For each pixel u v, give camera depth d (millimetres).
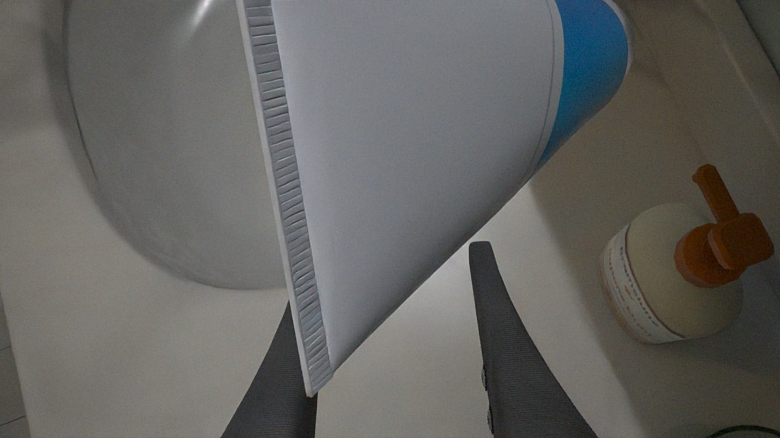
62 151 514
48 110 523
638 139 468
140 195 614
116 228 502
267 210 673
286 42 81
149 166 656
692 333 344
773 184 388
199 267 602
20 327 485
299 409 89
